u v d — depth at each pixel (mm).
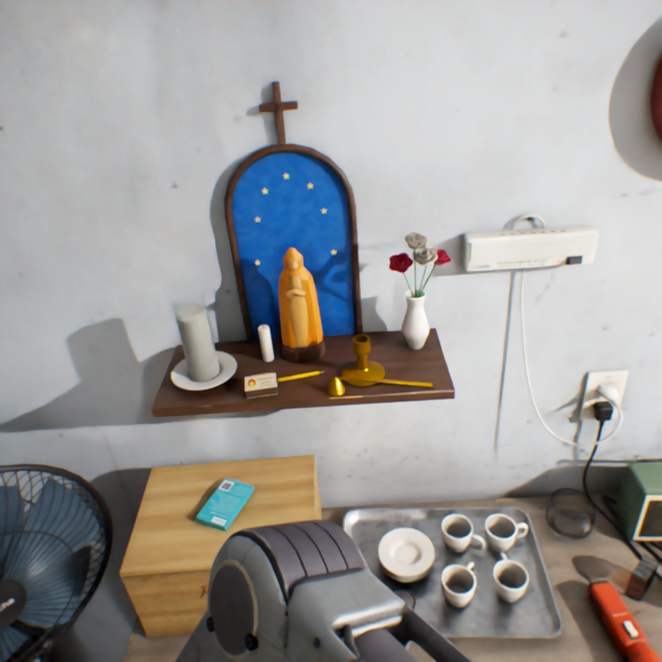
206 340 893
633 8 761
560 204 906
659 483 1054
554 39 780
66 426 1152
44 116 832
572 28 773
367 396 875
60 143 853
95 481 1236
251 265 952
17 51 786
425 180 885
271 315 1004
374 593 417
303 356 956
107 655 1606
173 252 949
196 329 873
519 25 771
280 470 1100
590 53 790
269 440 1174
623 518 1130
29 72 800
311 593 397
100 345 1048
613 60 795
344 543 463
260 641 402
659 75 792
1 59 791
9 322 1020
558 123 840
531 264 924
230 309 1008
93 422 1147
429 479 1235
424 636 404
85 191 893
